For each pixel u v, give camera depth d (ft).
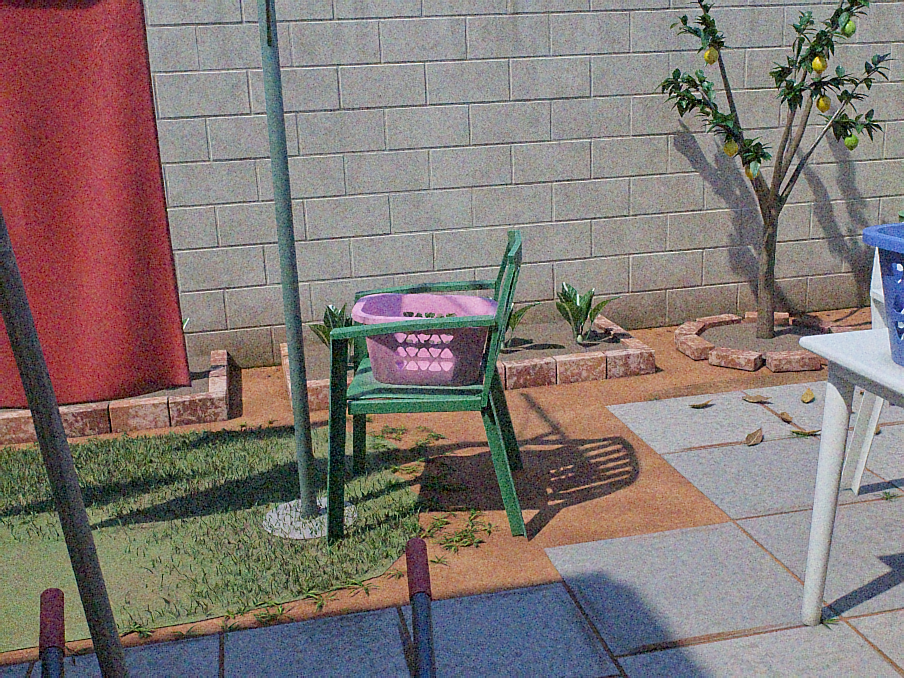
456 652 7.833
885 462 11.061
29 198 8.976
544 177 15.885
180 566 9.398
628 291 16.697
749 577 8.767
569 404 13.390
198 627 8.365
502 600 8.561
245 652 7.955
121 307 9.296
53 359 9.347
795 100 13.583
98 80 8.849
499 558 9.313
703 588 8.619
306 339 15.705
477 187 15.703
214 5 14.213
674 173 16.354
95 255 9.197
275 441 12.476
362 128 15.089
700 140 16.302
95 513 10.626
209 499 10.854
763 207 14.913
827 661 7.513
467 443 12.168
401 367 10.398
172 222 14.829
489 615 8.337
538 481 10.981
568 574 8.950
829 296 17.535
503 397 10.953
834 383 7.382
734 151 13.831
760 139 16.526
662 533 9.642
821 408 12.809
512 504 9.659
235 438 12.637
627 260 16.547
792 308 17.436
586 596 8.571
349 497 10.627
